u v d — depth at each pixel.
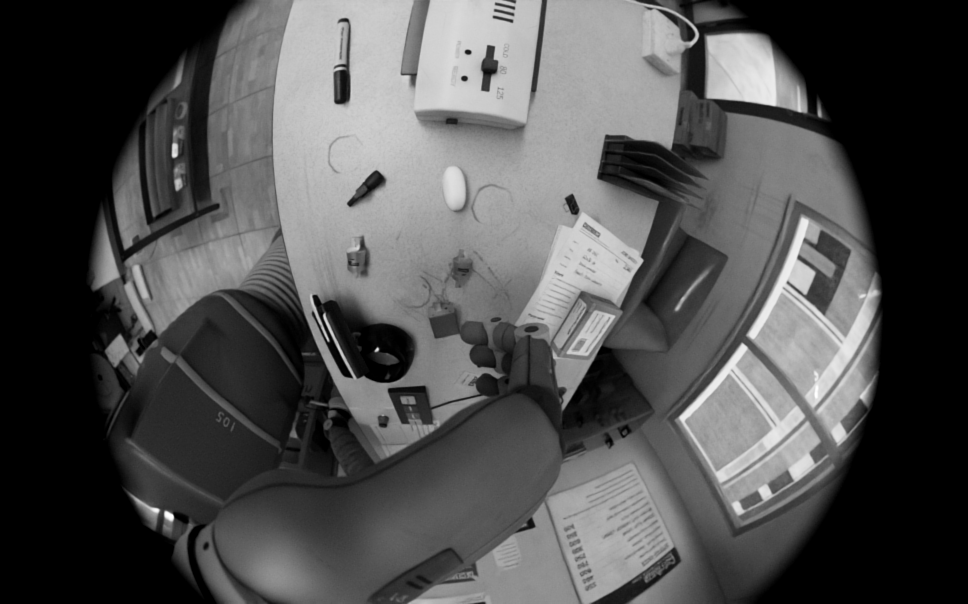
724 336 0.933
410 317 0.398
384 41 0.140
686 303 0.954
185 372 0.198
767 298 0.646
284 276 0.592
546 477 0.091
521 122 0.203
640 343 0.952
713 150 0.671
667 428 1.307
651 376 1.538
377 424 0.579
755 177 0.552
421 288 0.370
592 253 0.384
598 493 1.143
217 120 0.389
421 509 0.055
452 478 0.064
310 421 0.942
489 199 0.308
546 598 0.598
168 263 0.633
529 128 0.253
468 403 0.593
